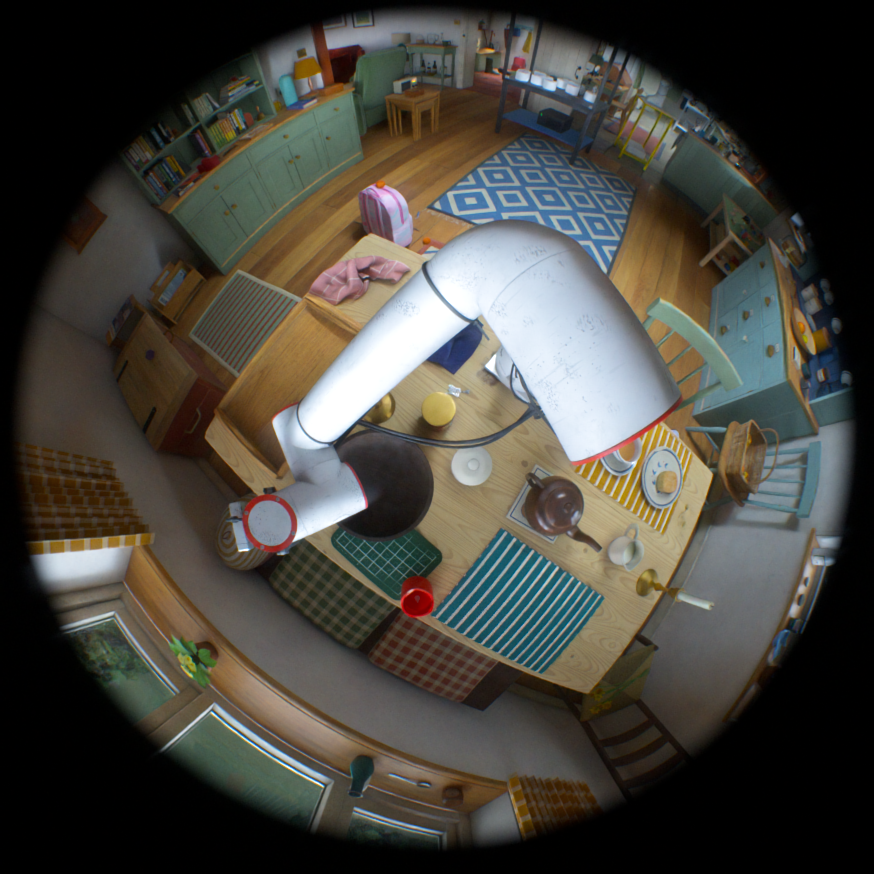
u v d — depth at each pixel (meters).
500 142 2.078
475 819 0.371
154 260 1.353
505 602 0.702
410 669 0.898
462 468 0.692
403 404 0.795
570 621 0.686
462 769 0.512
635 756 0.518
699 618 0.988
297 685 0.599
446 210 1.831
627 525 0.736
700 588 1.127
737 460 0.991
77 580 0.342
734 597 0.843
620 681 0.891
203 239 1.364
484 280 0.229
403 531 0.668
